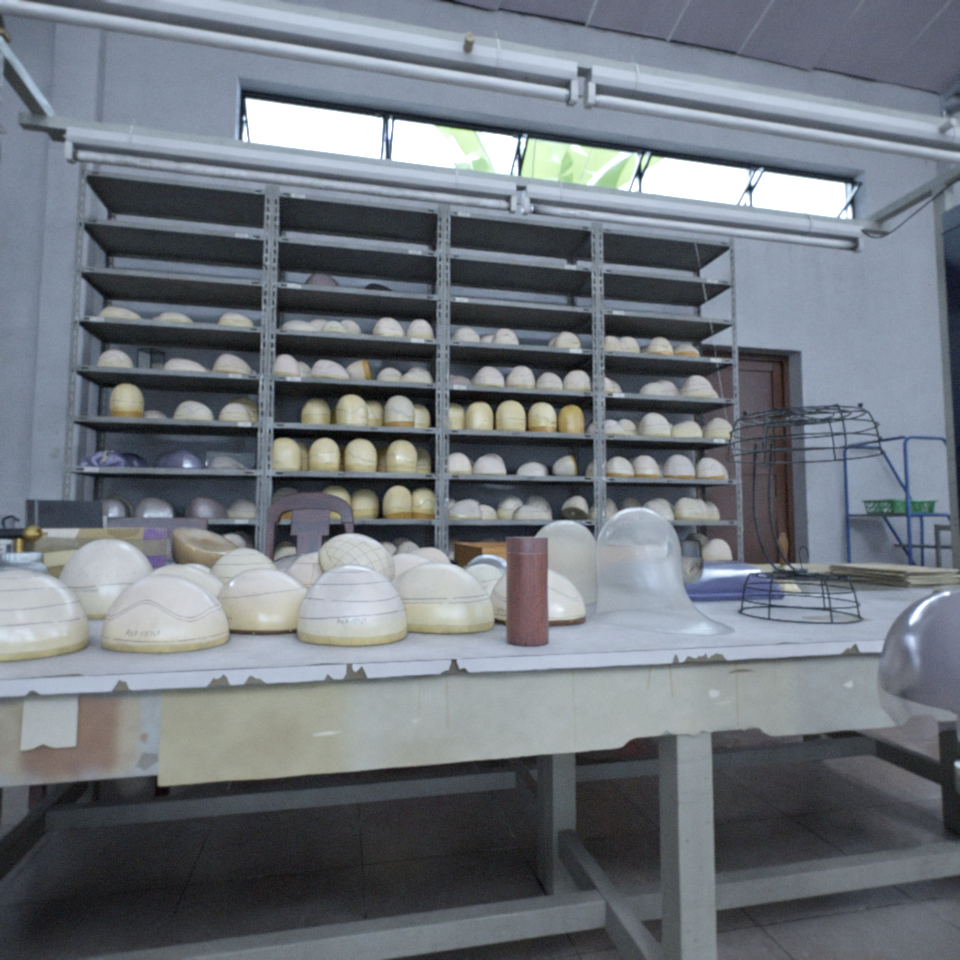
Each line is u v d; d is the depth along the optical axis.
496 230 4.030
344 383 3.562
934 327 5.204
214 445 3.905
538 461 4.124
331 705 0.805
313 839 1.705
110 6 1.183
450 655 0.856
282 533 3.956
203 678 0.764
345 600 0.930
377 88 4.305
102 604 1.161
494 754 0.845
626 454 4.512
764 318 4.850
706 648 0.914
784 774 2.155
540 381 3.870
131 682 0.747
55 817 1.512
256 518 3.402
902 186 5.239
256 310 3.909
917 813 1.868
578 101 4.635
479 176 1.846
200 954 1.014
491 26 4.526
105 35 3.920
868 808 1.900
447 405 3.681
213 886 1.484
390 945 1.072
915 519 5.021
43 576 0.893
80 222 3.322
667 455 4.583
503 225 3.962
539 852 1.512
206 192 3.575
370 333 4.171
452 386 3.698
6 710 0.727
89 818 1.527
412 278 4.144
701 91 1.435
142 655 0.850
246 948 1.028
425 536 4.045
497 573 1.495
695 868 0.899
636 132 4.723
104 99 3.913
